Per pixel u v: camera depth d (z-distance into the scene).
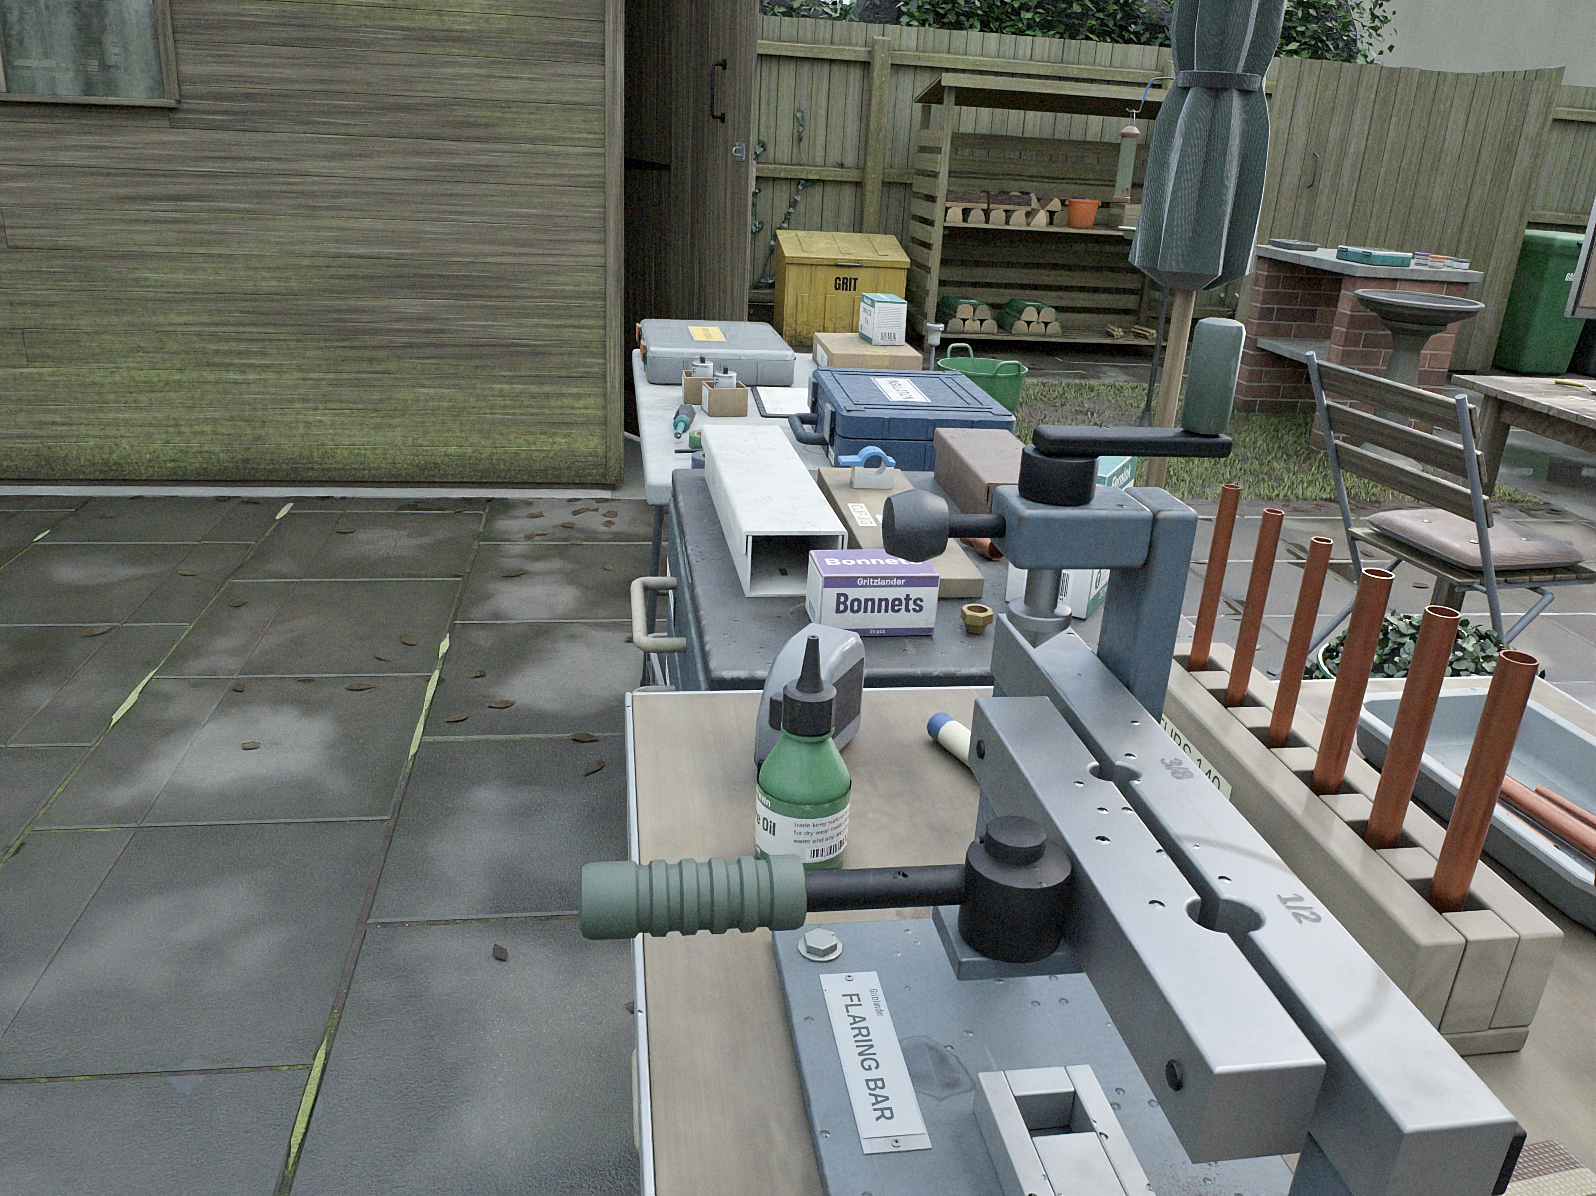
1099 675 0.388
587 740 2.416
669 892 0.276
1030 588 0.385
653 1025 0.435
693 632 0.960
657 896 0.275
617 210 3.705
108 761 2.235
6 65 3.334
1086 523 0.365
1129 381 6.580
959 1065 0.414
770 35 6.957
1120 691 0.377
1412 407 2.155
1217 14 2.078
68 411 3.682
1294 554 3.838
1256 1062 0.225
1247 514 4.237
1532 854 0.538
